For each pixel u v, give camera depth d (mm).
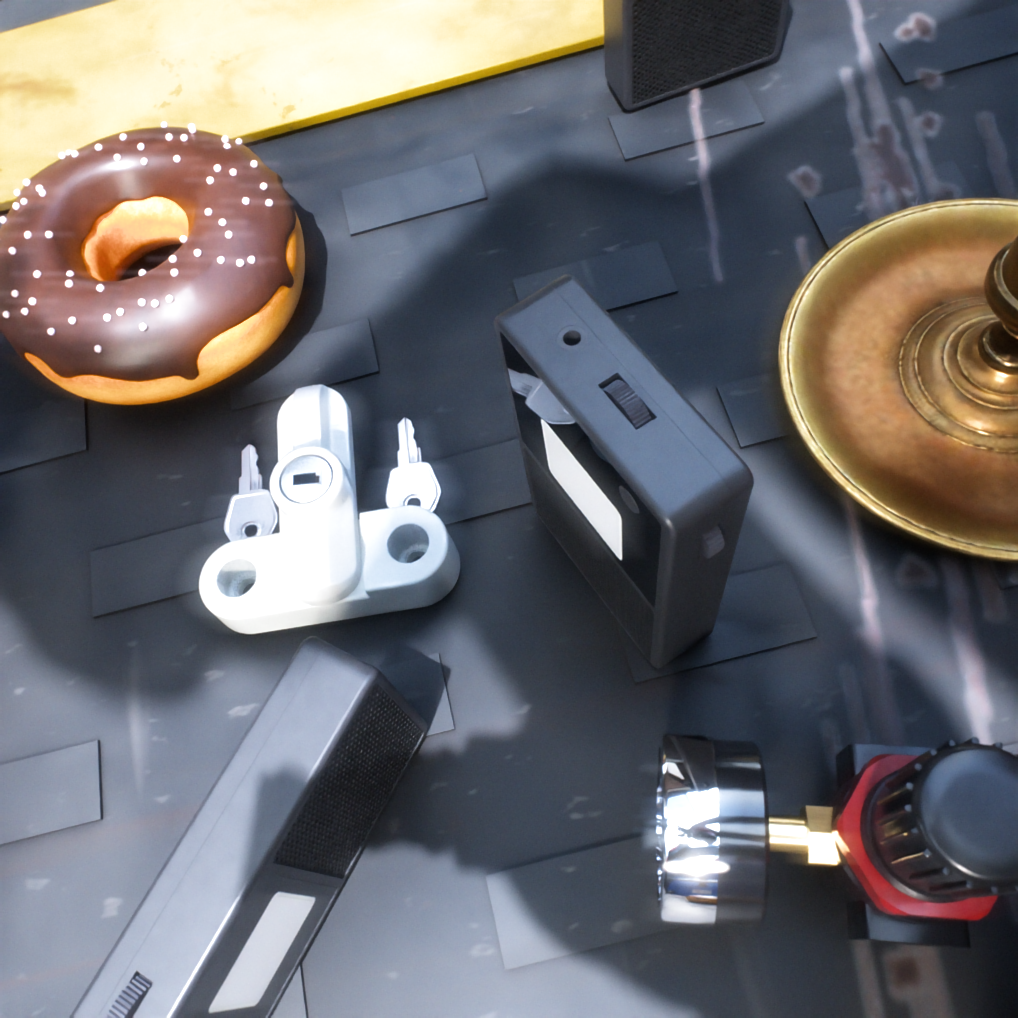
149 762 264
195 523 294
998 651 245
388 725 224
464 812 246
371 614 271
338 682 202
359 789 223
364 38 369
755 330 295
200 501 298
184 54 380
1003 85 323
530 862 239
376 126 356
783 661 251
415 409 301
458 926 235
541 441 216
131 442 311
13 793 264
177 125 363
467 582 273
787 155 323
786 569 260
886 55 335
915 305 286
